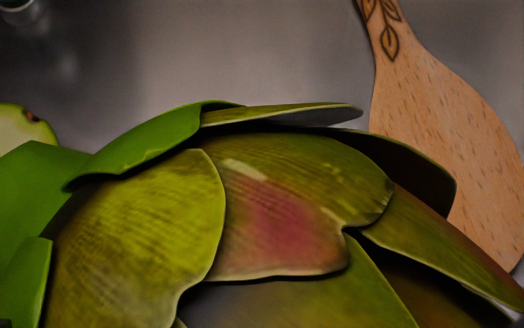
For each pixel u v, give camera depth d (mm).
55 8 644
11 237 246
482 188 577
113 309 213
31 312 221
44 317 221
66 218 232
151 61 627
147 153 228
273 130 243
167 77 623
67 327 217
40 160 254
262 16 629
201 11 634
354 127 603
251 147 234
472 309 239
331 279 217
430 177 273
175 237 215
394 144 261
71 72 631
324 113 257
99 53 632
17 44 640
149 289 212
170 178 225
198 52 626
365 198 228
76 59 633
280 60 619
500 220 568
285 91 613
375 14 607
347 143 267
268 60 620
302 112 255
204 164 225
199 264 211
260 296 214
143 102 620
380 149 268
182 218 217
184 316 214
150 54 629
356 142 266
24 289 225
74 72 630
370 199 228
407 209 236
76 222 228
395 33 603
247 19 629
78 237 225
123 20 637
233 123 249
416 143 588
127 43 633
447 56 610
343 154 239
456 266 229
